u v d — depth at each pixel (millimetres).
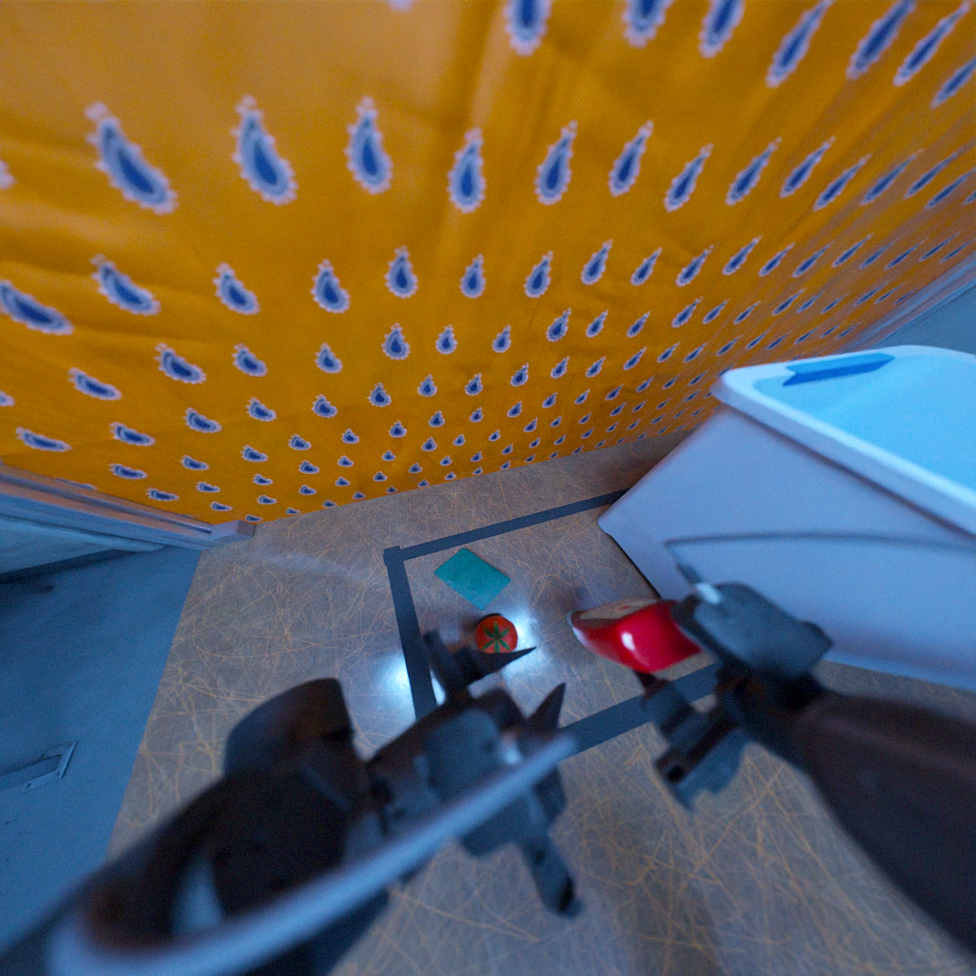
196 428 262
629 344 332
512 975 194
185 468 303
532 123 151
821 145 201
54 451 241
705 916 211
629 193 193
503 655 214
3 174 120
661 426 592
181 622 354
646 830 239
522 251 207
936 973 196
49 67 103
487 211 179
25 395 196
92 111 113
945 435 238
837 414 290
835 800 76
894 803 69
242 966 65
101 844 650
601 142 166
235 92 118
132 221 141
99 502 296
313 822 95
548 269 224
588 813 246
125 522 310
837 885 220
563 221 197
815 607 196
